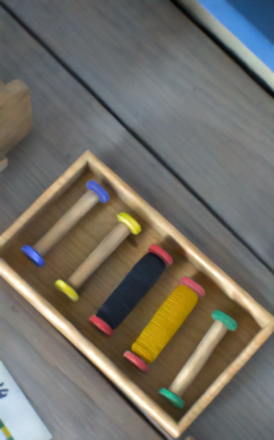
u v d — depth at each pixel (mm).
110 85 1080
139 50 1093
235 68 1096
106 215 1033
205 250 1040
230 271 1036
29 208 1003
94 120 1069
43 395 990
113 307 981
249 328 1012
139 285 989
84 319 1003
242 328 1012
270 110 1085
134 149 1063
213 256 1039
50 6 1100
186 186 1062
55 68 1081
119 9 1105
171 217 1046
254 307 992
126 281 991
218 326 989
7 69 1077
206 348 982
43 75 1078
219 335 988
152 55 1093
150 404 960
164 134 1070
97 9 1103
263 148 1073
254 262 1040
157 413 958
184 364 998
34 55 1084
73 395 992
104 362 967
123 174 1055
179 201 1052
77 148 1059
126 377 966
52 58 1085
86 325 1002
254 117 1082
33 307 1012
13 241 1016
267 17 536
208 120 1077
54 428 982
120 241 1009
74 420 985
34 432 979
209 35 1123
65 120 1066
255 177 1064
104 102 1077
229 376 972
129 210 1036
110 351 997
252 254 1045
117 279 1016
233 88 1089
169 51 1096
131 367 994
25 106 984
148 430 988
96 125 1067
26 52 1084
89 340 998
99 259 999
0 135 993
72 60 1085
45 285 1009
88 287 1012
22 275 1011
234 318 1014
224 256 1039
